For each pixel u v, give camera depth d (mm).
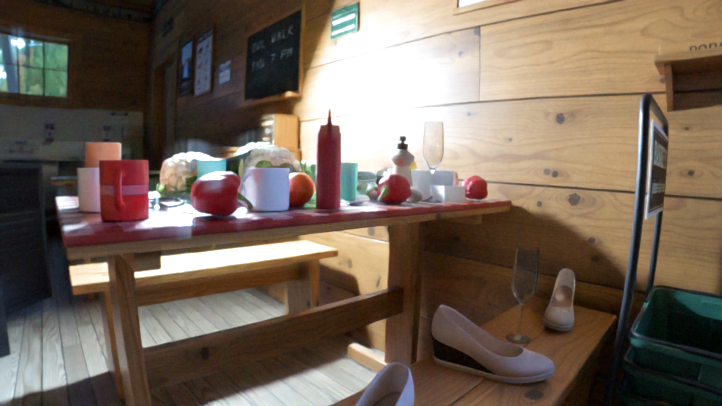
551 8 1107
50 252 3220
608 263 1049
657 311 892
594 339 841
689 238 884
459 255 1440
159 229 518
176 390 1323
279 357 1667
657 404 576
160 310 2097
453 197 1119
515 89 1231
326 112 1956
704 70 820
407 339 1443
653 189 664
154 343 1682
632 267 618
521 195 1247
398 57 1589
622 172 1006
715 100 820
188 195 1034
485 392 643
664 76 899
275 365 1592
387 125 1661
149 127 4647
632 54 952
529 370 654
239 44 2648
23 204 1747
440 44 1432
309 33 2029
